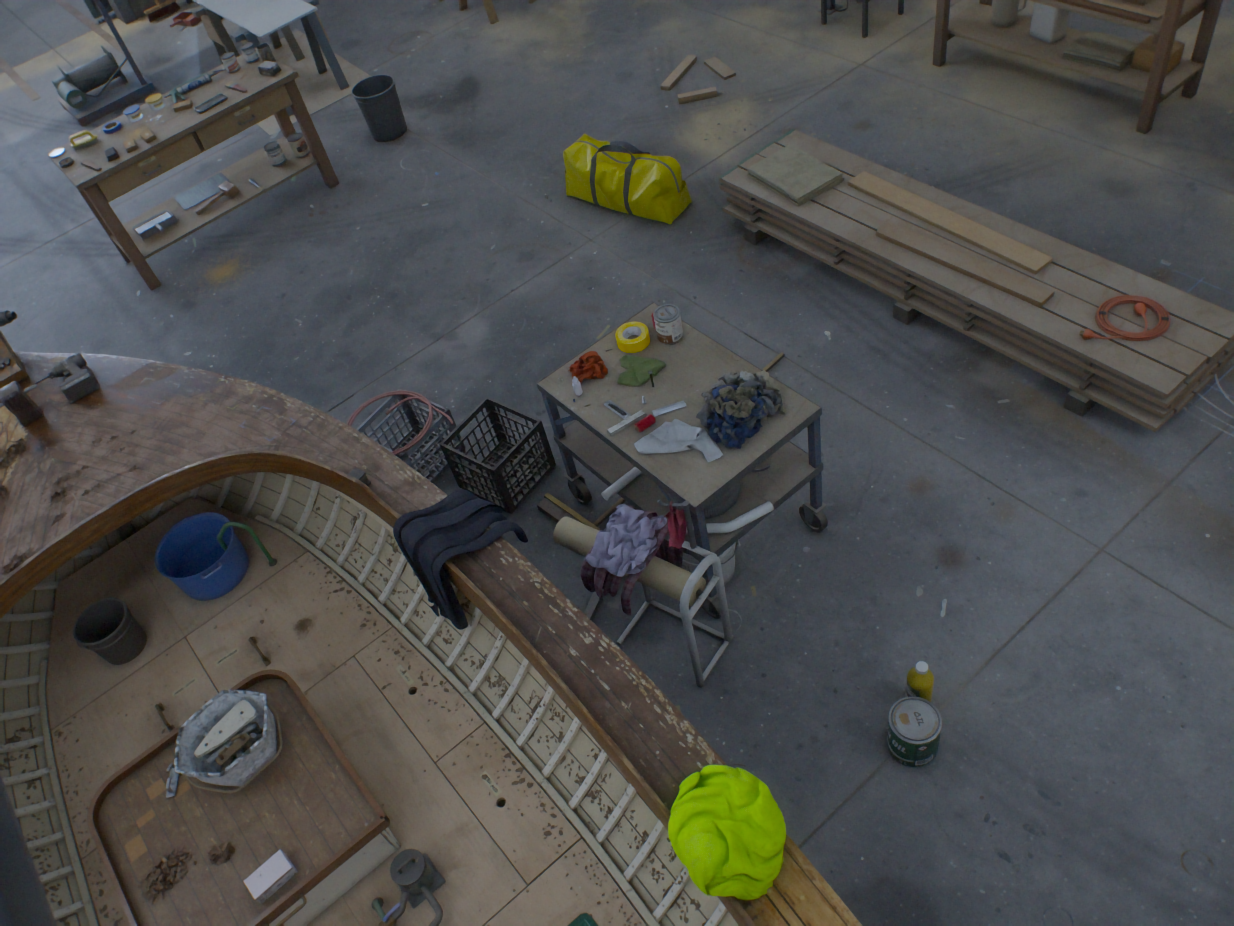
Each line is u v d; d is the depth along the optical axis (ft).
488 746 10.952
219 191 21.650
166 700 12.151
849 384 15.504
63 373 13.731
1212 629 11.837
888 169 17.228
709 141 20.714
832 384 15.570
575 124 22.156
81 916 10.585
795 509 14.123
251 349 18.931
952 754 11.437
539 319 17.934
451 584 11.846
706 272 17.934
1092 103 19.133
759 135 20.518
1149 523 12.928
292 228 21.491
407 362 17.827
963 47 21.294
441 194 21.280
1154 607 12.156
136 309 20.553
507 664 11.316
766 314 16.909
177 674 12.379
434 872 10.122
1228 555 12.426
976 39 20.080
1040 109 19.315
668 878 9.576
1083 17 21.203
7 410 13.595
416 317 18.637
